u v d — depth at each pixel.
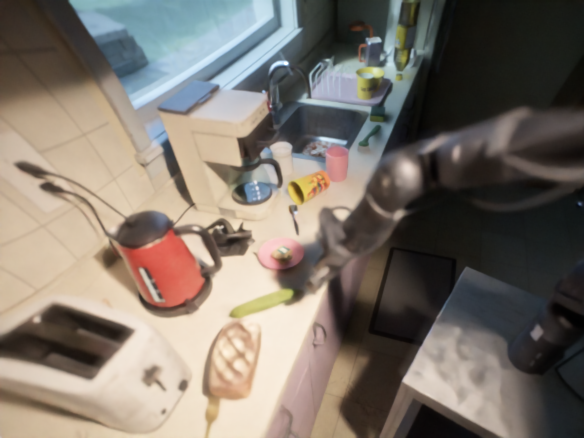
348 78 1.806
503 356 0.837
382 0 2.024
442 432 1.294
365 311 1.961
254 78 1.411
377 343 1.827
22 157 0.730
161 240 0.694
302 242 0.997
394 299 2.009
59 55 0.777
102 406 0.533
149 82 4.036
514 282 2.108
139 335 0.571
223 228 0.953
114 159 0.888
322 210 0.590
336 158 1.116
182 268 0.765
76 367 0.611
